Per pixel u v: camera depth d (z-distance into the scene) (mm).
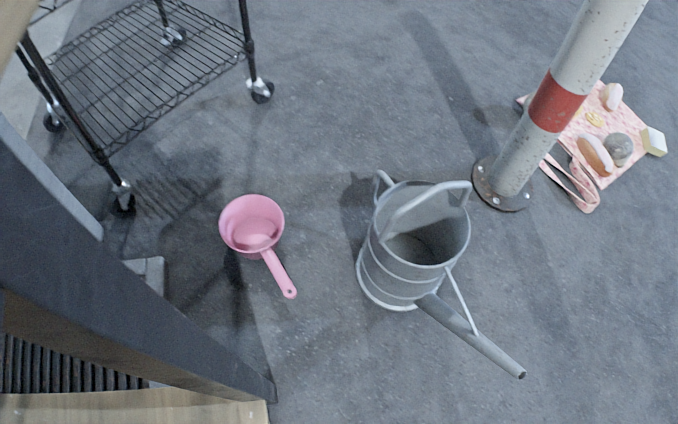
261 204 853
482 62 1196
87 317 114
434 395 705
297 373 724
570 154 1015
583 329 766
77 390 643
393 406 695
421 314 788
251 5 1325
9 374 641
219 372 288
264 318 777
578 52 555
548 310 790
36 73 853
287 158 976
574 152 1007
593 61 548
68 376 656
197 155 977
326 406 694
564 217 911
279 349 747
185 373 216
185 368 208
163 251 843
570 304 796
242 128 1023
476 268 840
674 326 759
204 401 516
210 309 782
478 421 677
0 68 59
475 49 1229
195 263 832
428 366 734
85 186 924
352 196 926
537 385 709
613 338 753
